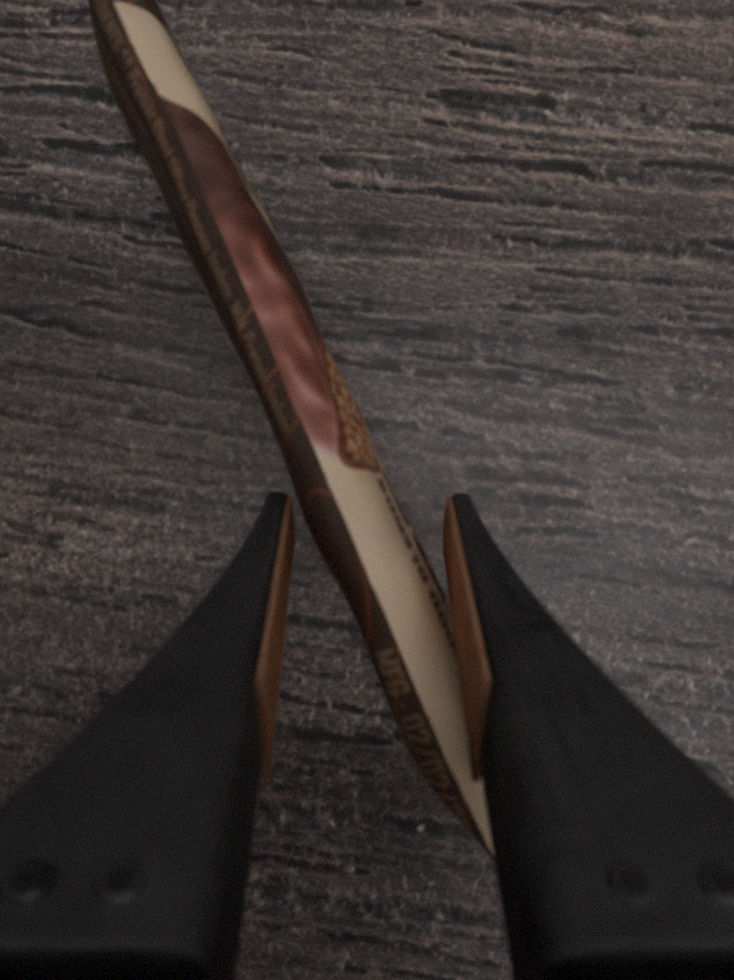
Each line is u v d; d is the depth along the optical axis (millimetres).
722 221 199
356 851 193
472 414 198
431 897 192
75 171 204
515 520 196
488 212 200
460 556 137
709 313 198
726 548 195
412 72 203
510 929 93
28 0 207
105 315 202
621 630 194
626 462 196
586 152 201
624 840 85
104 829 85
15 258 203
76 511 199
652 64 201
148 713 101
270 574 131
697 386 197
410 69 203
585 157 200
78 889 79
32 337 202
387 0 204
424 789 194
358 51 203
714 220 199
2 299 203
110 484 200
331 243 201
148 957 75
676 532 195
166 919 77
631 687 194
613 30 202
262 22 205
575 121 201
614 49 202
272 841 194
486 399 198
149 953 75
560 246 200
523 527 196
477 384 198
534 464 197
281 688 196
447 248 200
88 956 75
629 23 202
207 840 85
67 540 199
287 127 203
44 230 203
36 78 205
